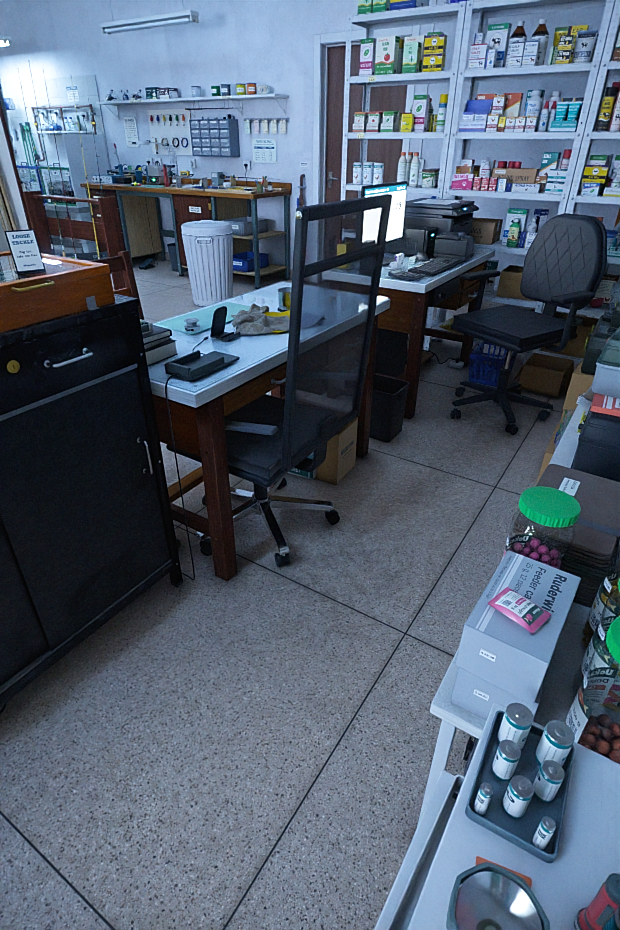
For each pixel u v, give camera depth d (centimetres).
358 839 117.9
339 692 149.4
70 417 129.1
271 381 173.2
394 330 281.5
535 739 69.8
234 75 532.6
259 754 134.1
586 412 188.9
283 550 187.6
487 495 233.4
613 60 270.3
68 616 147.1
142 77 591.7
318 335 148.0
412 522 216.5
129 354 135.4
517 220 326.5
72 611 147.8
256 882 110.9
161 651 161.1
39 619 139.2
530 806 62.7
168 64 567.2
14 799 124.7
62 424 127.8
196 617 172.7
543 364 345.8
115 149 658.4
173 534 173.9
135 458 151.2
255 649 161.9
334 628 169.0
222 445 161.0
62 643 147.5
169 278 599.9
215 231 458.7
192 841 117.4
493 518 219.1
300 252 123.5
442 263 284.4
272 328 184.3
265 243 600.0
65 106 663.8
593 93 280.1
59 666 156.3
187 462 256.0
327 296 144.3
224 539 177.0
